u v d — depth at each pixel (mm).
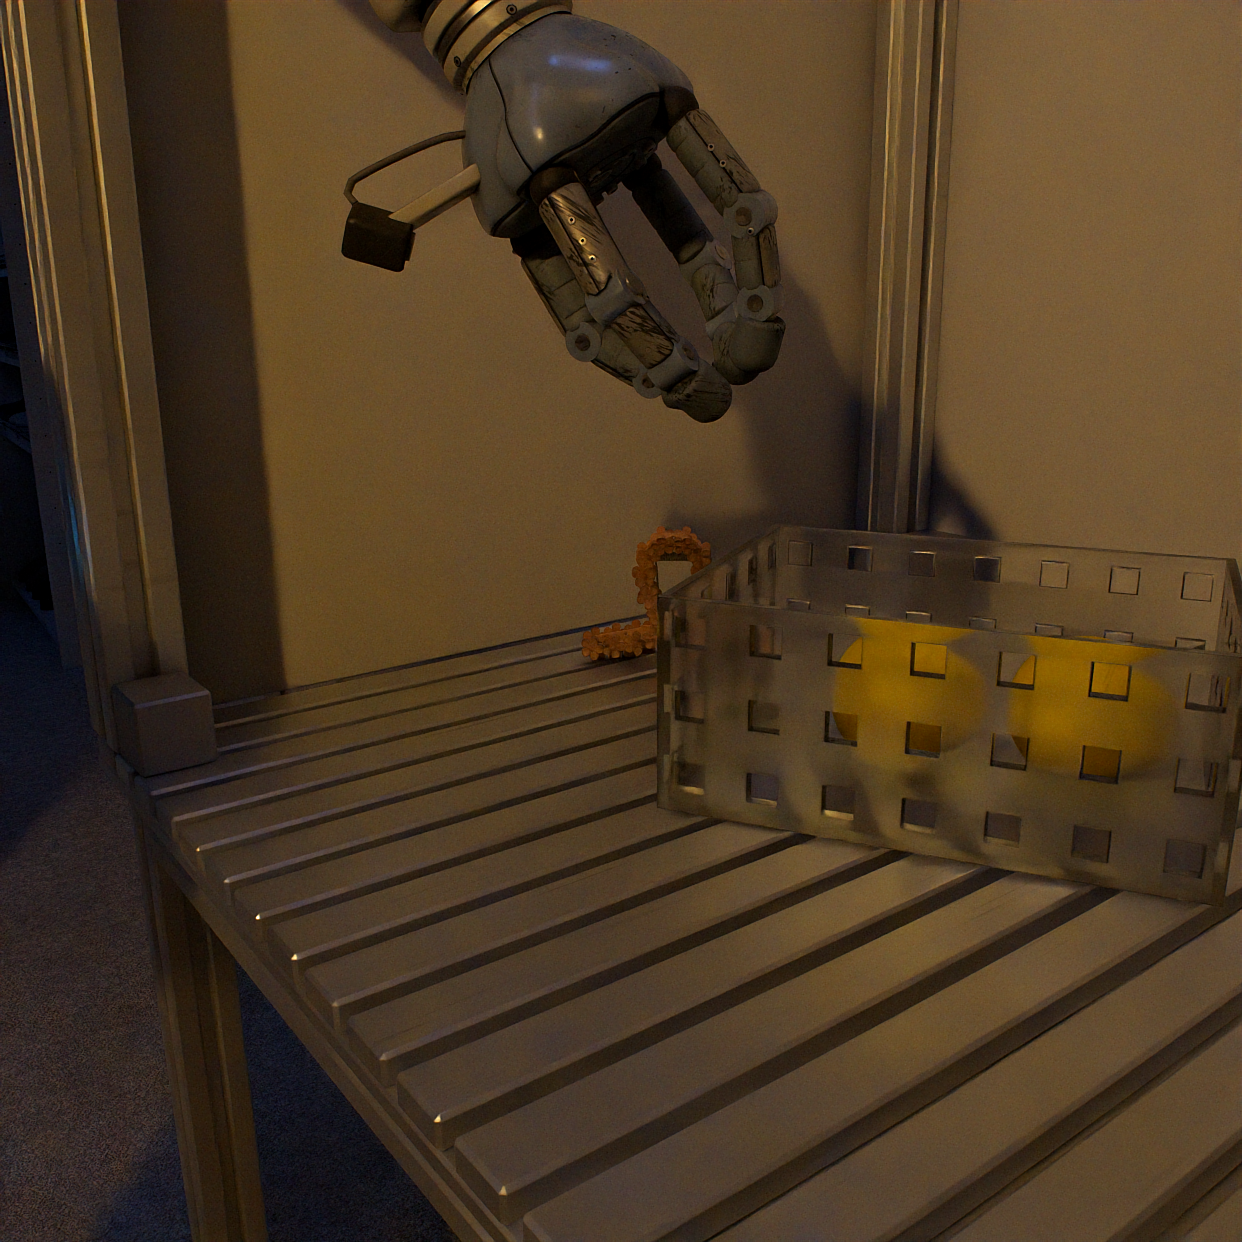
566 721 617
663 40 716
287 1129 1443
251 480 623
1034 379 809
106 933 1891
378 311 645
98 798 2400
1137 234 732
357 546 668
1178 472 738
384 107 622
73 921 1928
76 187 509
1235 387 700
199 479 606
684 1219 283
